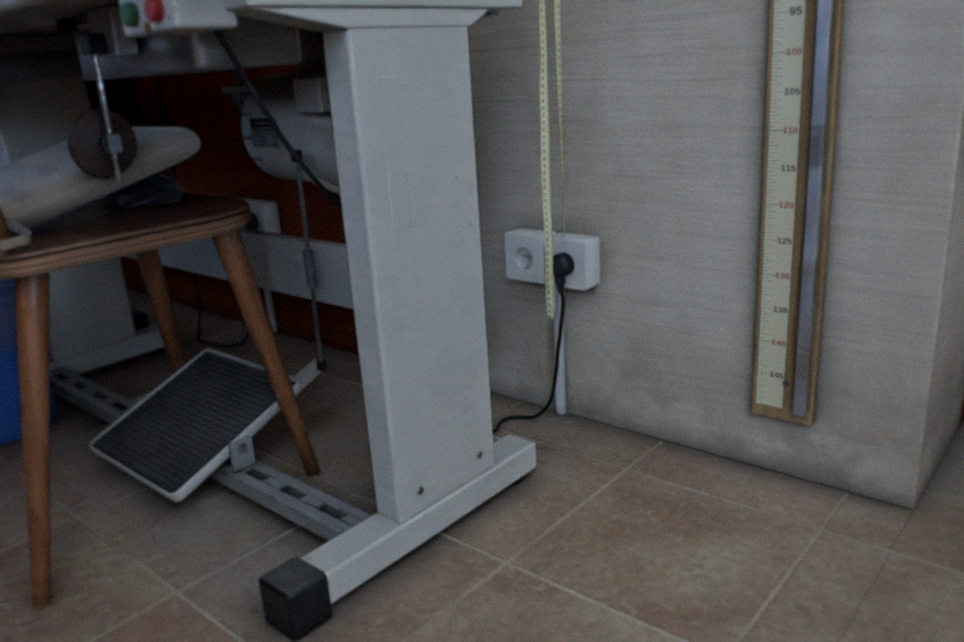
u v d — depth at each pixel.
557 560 1.043
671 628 0.905
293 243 1.301
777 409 1.167
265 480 1.200
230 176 1.978
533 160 1.356
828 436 1.148
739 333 1.196
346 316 1.824
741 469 1.237
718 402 1.252
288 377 1.256
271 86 1.241
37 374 0.980
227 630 0.947
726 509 1.132
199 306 2.074
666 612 0.931
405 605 0.973
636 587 0.979
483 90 1.384
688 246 1.211
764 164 1.079
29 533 0.994
